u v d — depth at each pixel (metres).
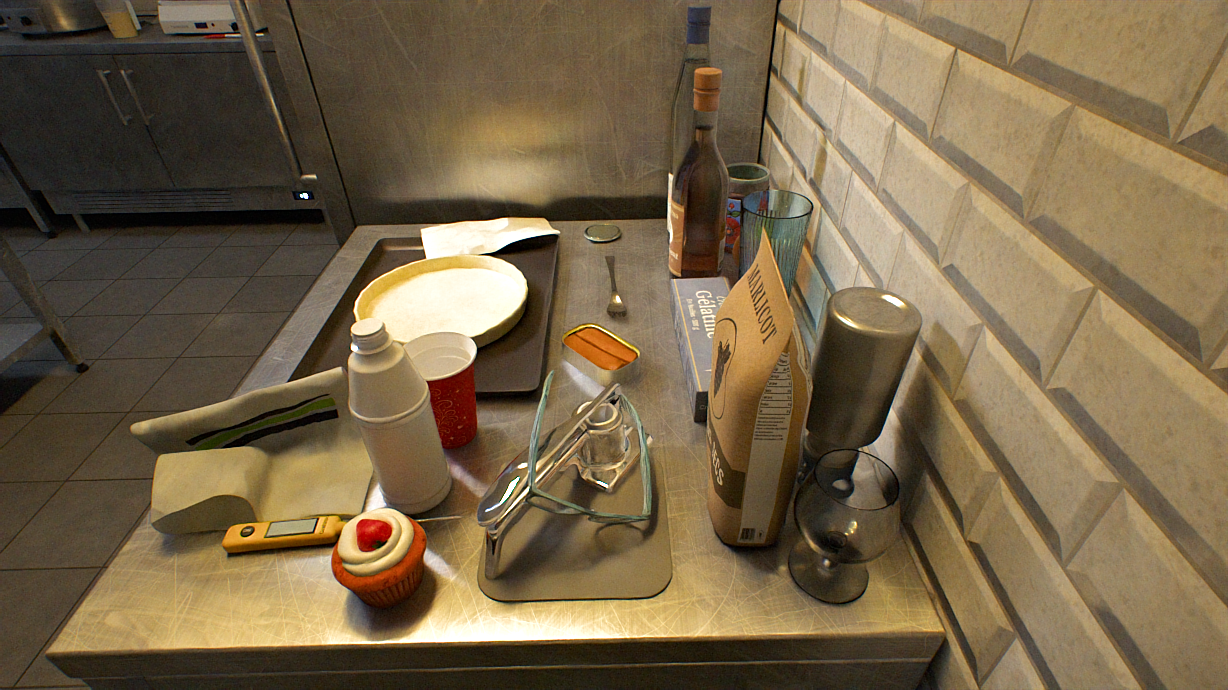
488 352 0.800
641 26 0.979
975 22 0.448
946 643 0.507
